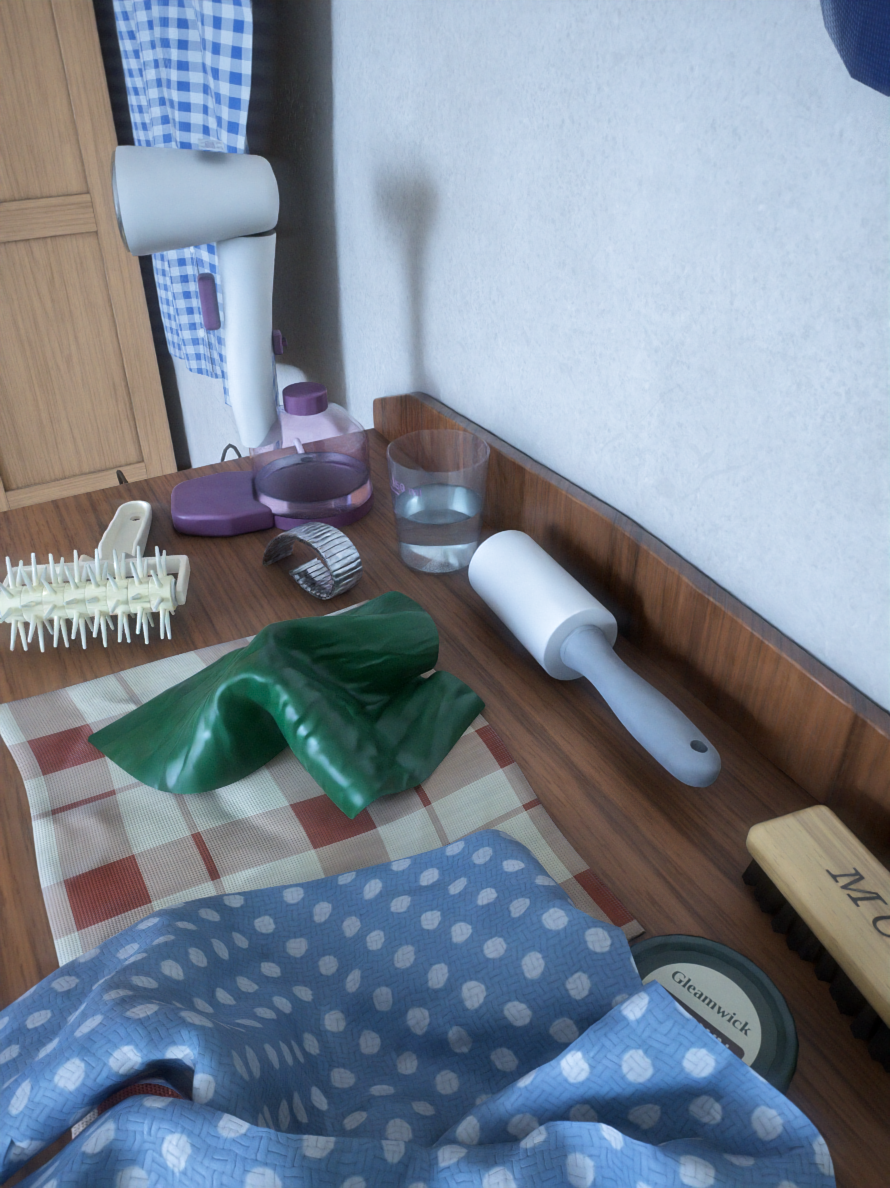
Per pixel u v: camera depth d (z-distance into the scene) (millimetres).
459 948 358
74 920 411
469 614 611
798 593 462
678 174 455
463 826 456
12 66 1332
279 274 1026
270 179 577
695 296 468
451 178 646
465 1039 342
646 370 518
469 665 565
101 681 552
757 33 391
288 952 395
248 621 606
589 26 481
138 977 322
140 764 490
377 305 816
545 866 435
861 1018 361
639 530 555
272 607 619
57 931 406
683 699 537
